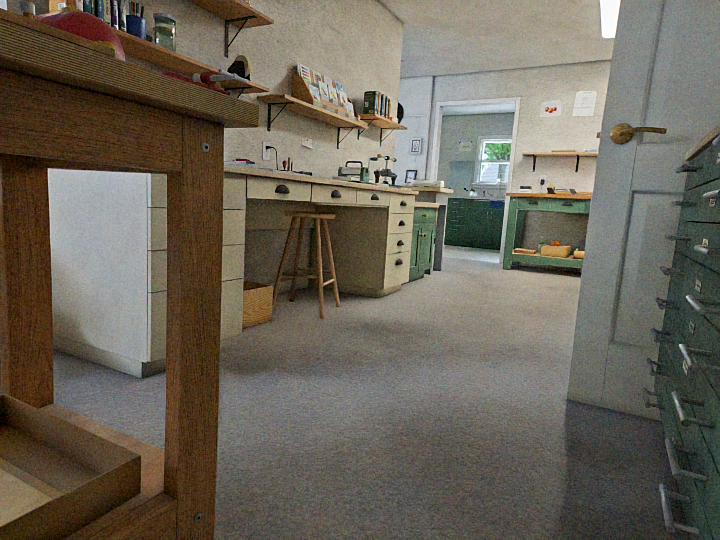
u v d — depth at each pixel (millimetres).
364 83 4013
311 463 1204
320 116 3309
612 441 1433
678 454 993
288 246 2738
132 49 2036
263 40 2875
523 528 1016
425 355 2124
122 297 1679
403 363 1998
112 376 1689
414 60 5643
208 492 860
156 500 792
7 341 1026
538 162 5722
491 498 1110
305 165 3399
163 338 1674
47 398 1110
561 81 5528
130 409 1446
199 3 2393
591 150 5256
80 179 1735
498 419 1524
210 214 782
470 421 1496
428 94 6278
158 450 941
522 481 1188
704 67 1446
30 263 1042
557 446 1377
